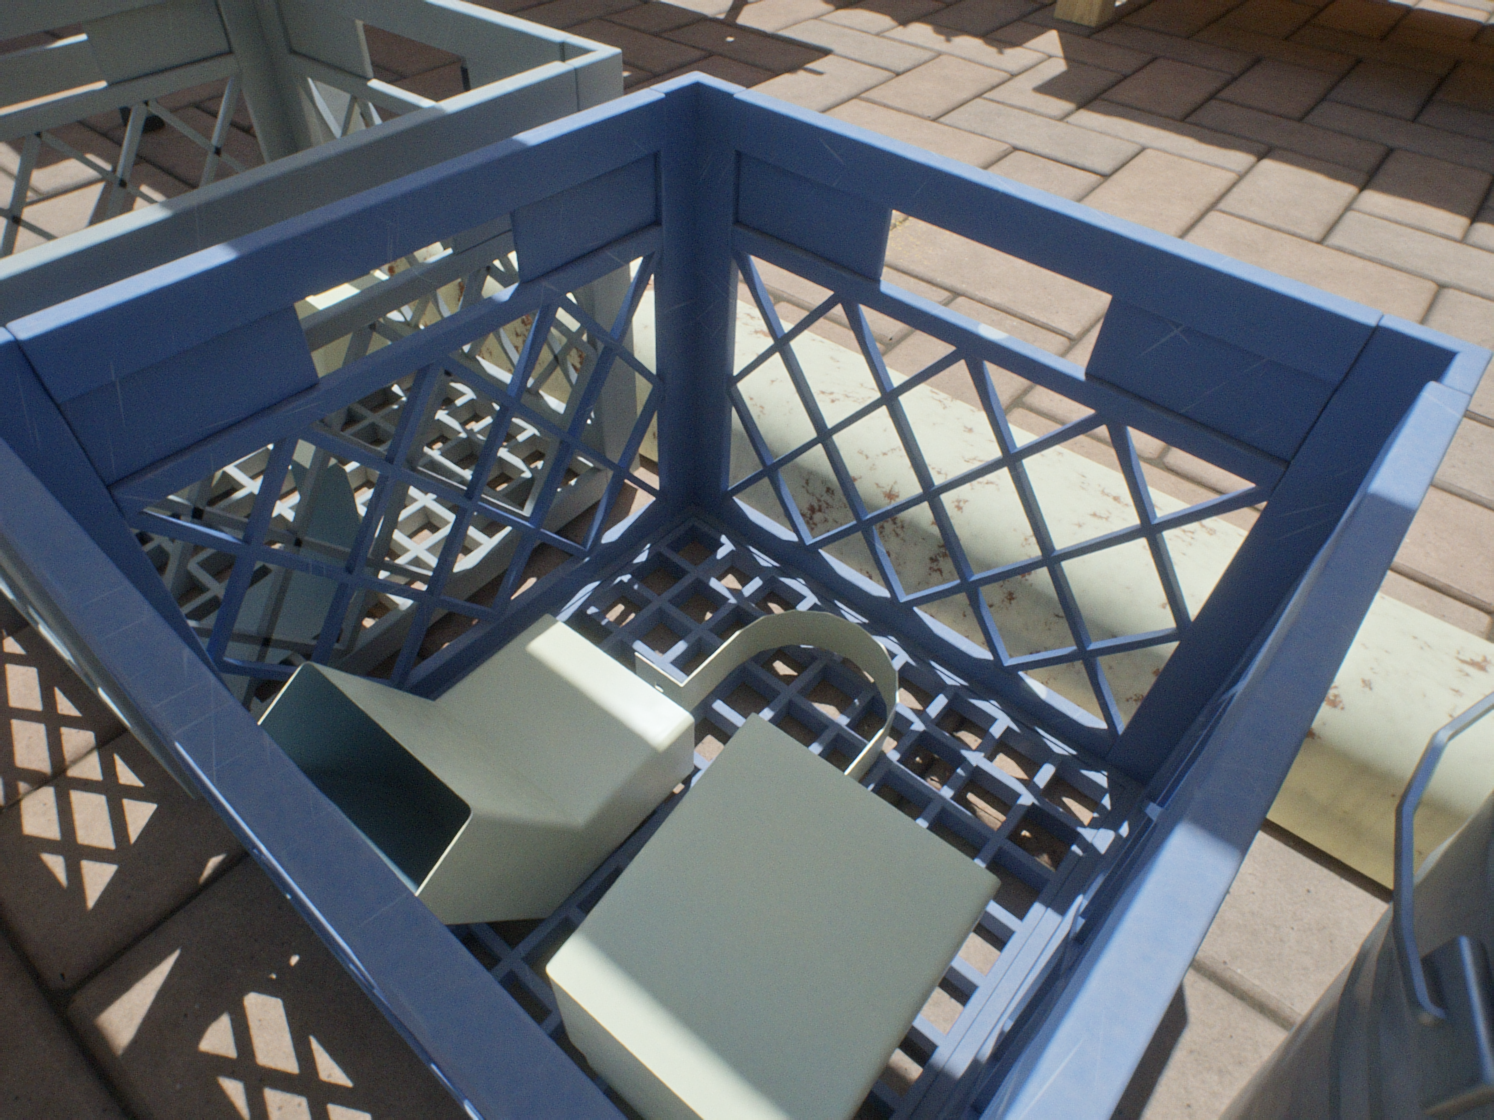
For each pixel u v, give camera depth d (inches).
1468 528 24.90
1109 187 39.44
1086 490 20.98
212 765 6.44
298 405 13.35
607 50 17.09
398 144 14.40
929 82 47.61
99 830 17.60
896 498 21.22
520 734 16.40
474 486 17.32
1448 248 36.59
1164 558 15.22
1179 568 18.94
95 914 16.47
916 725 19.17
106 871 17.04
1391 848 17.17
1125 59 51.44
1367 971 9.68
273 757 6.51
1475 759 16.14
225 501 23.19
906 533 21.30
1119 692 19.49
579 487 22.95
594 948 11.39
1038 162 41.03
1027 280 33.55
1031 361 14.77
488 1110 5.69
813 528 22.88
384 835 14.87
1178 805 7.16
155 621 7.33
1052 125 44.12
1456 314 32.94
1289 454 12.94
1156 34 54.85
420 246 13.44
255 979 15.77
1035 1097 5.14
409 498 23.78
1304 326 11.66
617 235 16.86
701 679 18.84
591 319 17.36
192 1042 15.02
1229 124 45.03
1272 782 6.61
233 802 6.29
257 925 16.42
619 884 11.79
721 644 20.52
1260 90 48.59
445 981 5.48
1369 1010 8.91
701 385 20.80
